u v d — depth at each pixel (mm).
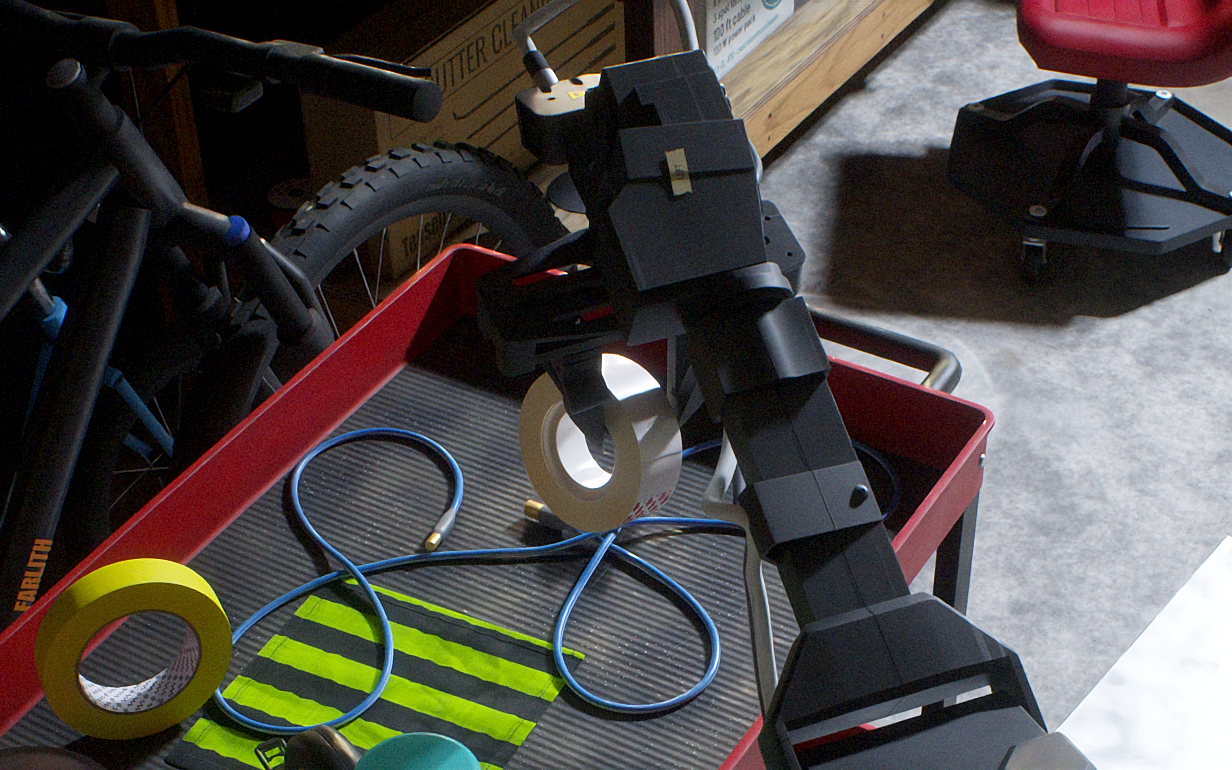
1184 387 2951
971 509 1448
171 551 1380
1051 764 732
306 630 1341
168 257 1878
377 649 1327
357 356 1497
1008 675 780
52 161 2647
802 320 804
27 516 1785
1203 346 3025
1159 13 2891
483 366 1548
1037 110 3189
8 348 2706
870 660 763
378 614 1344
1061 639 2573
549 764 1254
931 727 764
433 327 1575
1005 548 2698
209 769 1253
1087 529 2724
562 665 1306
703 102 820
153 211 1739
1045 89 3368
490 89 2672
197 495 1384
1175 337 3041
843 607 774
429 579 1376
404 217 2083
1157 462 2826
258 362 1924
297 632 1340
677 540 1401
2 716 1279
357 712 1280
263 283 1816
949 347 3023
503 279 919
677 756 1258
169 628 1346
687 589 1365
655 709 1281
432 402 1517
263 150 3042
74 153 2679
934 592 1534
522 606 1356
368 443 1483
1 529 1794
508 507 1428
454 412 1508
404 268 2646
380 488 1446
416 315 1547
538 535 1407
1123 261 3190
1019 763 734
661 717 1281
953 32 3759
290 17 2976
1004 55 3692
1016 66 3661
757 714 1282
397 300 1517
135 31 1622
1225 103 3569
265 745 1239
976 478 1419
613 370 1008
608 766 1252
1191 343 3030
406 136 2539
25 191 2623
